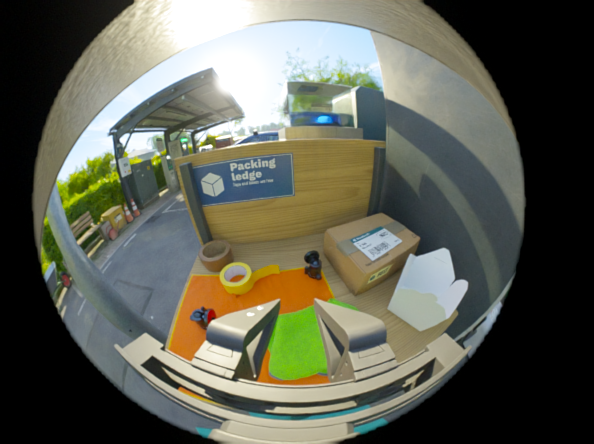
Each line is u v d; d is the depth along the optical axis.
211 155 0.381
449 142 0.182
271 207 0.462
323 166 0.427
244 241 0.503
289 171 0.423
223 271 0.343
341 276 0.328
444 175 0.223
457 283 0.118
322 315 0.084
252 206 0.455
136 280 1.154
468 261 0.130
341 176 0.445
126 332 0.205
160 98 2.288
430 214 0.286
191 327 0.217
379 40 0.231
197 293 0.310
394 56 0.225
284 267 0.395
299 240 0.500
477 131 0.081
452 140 0.171
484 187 0.095
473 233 0.129
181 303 0.273
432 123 0.219
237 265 0.362
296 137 0.683
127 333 0.207
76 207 1.205
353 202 0.488
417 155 0.310
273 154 0.400
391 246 0.287
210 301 0.292
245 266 0.358
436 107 0.184
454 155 0.177
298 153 0.405
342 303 0.253
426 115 0.230
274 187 0.438
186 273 1.402
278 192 0.445
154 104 2.169
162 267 1.443
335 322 0.059
